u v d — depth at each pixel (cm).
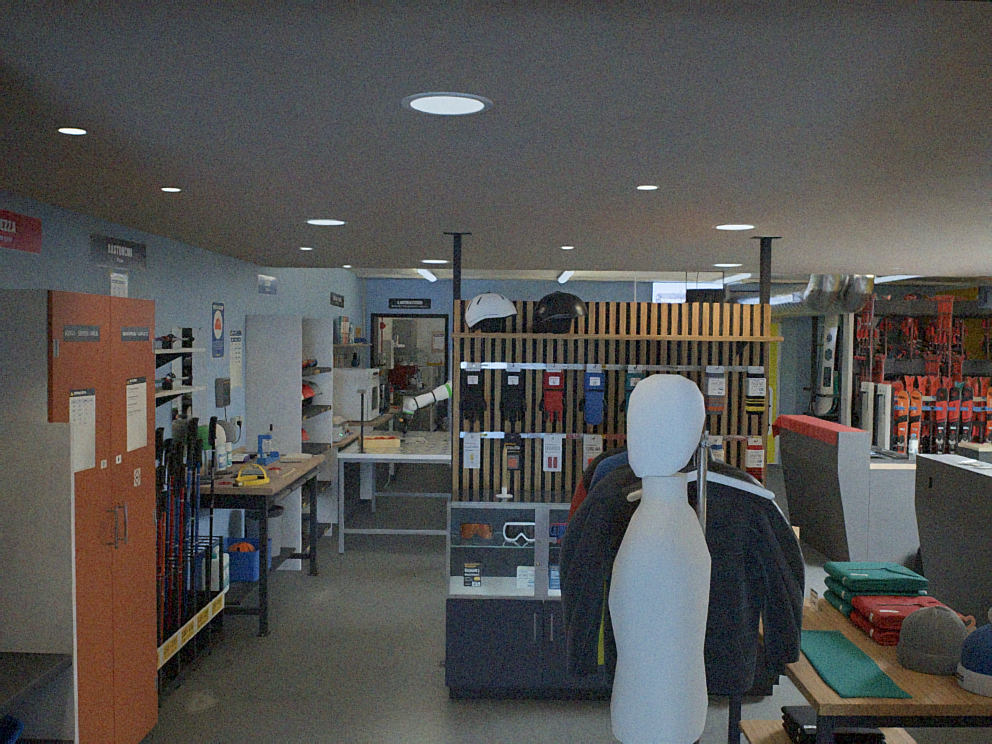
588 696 471.9
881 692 268.3
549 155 289.5
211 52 186.2
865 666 290.1
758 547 291.0
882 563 363.8
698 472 265.4
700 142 266.9
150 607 411.9
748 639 291.3
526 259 677.9
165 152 290.3
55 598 316.4
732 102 221.0
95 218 455.1
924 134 250.5
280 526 688.2
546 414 488.4
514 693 472.3
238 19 166.4
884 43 174.5
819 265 692.5
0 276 369.5
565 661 466.5
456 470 509.6
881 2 153.2
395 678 499.4
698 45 178.3
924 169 301.3
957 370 1079.6
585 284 1333.0
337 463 864.6
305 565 742.9
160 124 251.1
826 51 180.3
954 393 988.8
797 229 471.3
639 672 221.5
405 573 722.6
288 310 861.3
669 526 219.0
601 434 506.6
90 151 289.0
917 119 233.8
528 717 450.0
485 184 346.4
